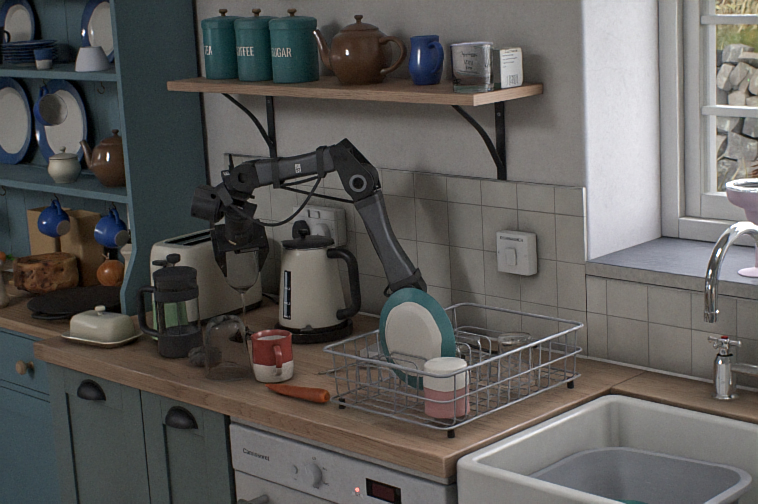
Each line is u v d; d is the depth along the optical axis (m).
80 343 3.334
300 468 2.792
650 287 2.849
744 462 2.574
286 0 3.452
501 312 3.140
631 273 2.867
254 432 2.876
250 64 3.340
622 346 2.925
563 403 2.717
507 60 2.878
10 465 3.911
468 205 3.150
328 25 3.367
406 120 3.246
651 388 2.776
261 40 3.326
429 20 3.141
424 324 2.704
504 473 2.401
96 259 4.044
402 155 3.275
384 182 3.321
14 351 3.765
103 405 3.258
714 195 3.053
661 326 2.847
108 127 4.021
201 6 3.682
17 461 3.880
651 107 3.059
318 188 3.484
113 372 3.148
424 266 3.280
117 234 3.714
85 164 4.137
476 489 2.441
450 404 2.594
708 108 3.029
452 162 3.171
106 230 3.716
